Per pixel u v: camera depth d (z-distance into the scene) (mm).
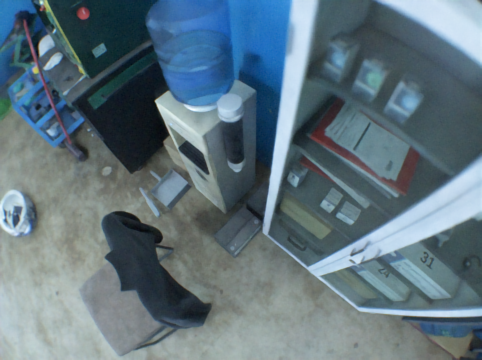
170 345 1394
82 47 961
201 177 1426
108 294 1049
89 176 1926
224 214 1776
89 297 1034
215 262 1632
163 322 802
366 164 640
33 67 1589
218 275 1595
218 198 1517
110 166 1962
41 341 1323
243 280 1580
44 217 1766
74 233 1711
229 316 1481
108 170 1945
